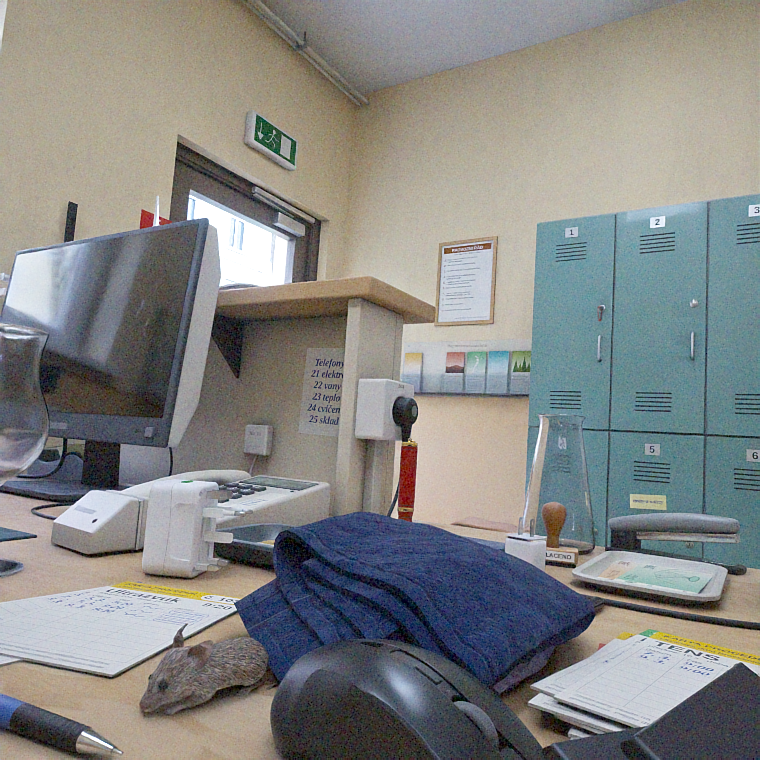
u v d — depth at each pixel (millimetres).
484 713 215
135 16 2414
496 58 3238
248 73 2946
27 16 2061
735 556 2026
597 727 249
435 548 343
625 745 127
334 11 2985
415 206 3396
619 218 2353
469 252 3179
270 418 1031
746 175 2551
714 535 682
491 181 3168
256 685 285
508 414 2972
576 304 2401
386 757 204
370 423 818
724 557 2042
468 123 3281
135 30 2415
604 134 2886
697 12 2730
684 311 2194
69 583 446
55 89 2143
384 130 3572
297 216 3370
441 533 382
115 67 2341
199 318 878
